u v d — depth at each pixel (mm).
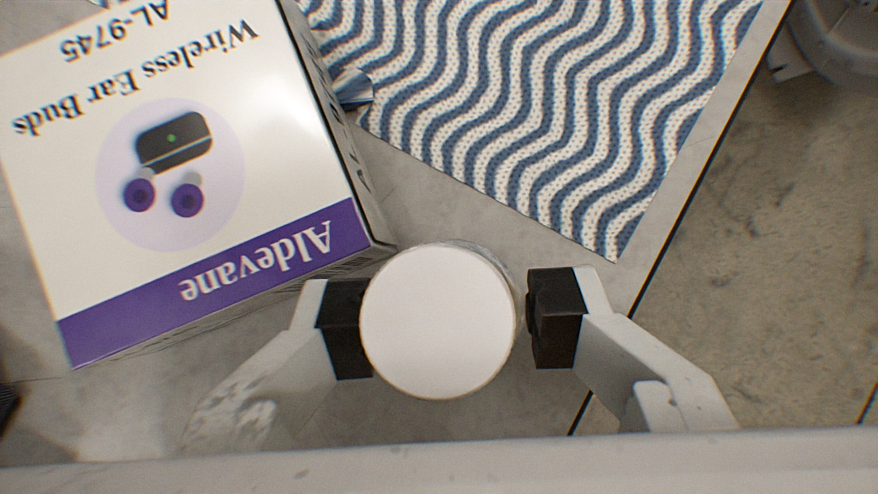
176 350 180
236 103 140
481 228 174
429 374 86
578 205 171
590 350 94
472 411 170
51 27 192
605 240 169
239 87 140
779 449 60
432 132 176
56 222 142
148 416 179
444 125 176
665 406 74
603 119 172
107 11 144
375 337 87
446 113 176
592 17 174
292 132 138
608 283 169
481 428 169
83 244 141
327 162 136
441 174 176
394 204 177
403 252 88
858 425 64
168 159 140
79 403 181
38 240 142
